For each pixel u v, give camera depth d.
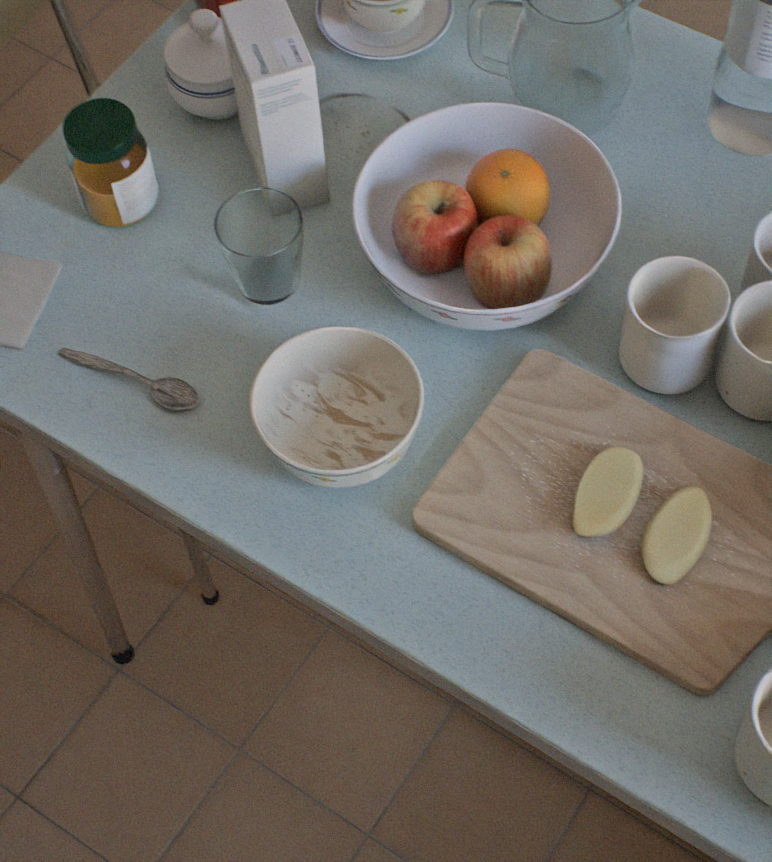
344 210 1.392
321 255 1.365
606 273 1.344
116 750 1.947
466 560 1.198
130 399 1.292
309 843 1.877
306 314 1.332
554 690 1.143
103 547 2.100
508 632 1.169
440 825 1.884
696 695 1.138
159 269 1.363
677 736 1.122
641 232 1.367
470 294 1.329
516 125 1.361
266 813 1.898
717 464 1.222
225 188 1.410
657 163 1.408
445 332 1.317
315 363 1.267
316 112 1.297
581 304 1.328
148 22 2.626
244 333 1.324
